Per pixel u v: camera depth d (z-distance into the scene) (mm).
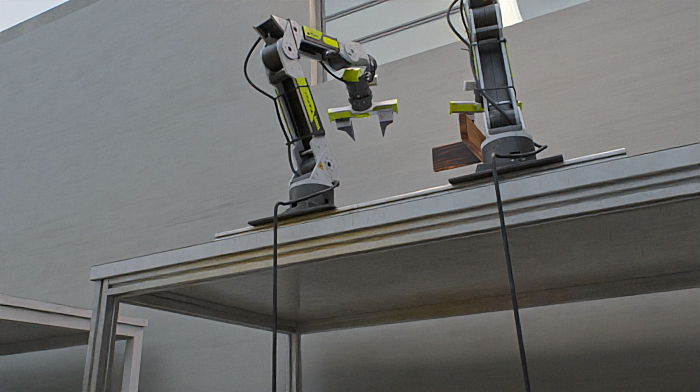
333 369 1953
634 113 1795
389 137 2162
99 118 2977
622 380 1573
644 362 1564
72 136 3027
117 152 2824
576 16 1991
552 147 1874
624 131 1790
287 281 1353
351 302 1638
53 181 2970
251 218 2322
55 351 2558
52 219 2872
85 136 2978
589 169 862
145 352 2333
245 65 1260
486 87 1135
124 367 2149
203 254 1133
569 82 1922
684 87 1755
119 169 2775
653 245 1206
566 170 876
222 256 1124
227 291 1422
